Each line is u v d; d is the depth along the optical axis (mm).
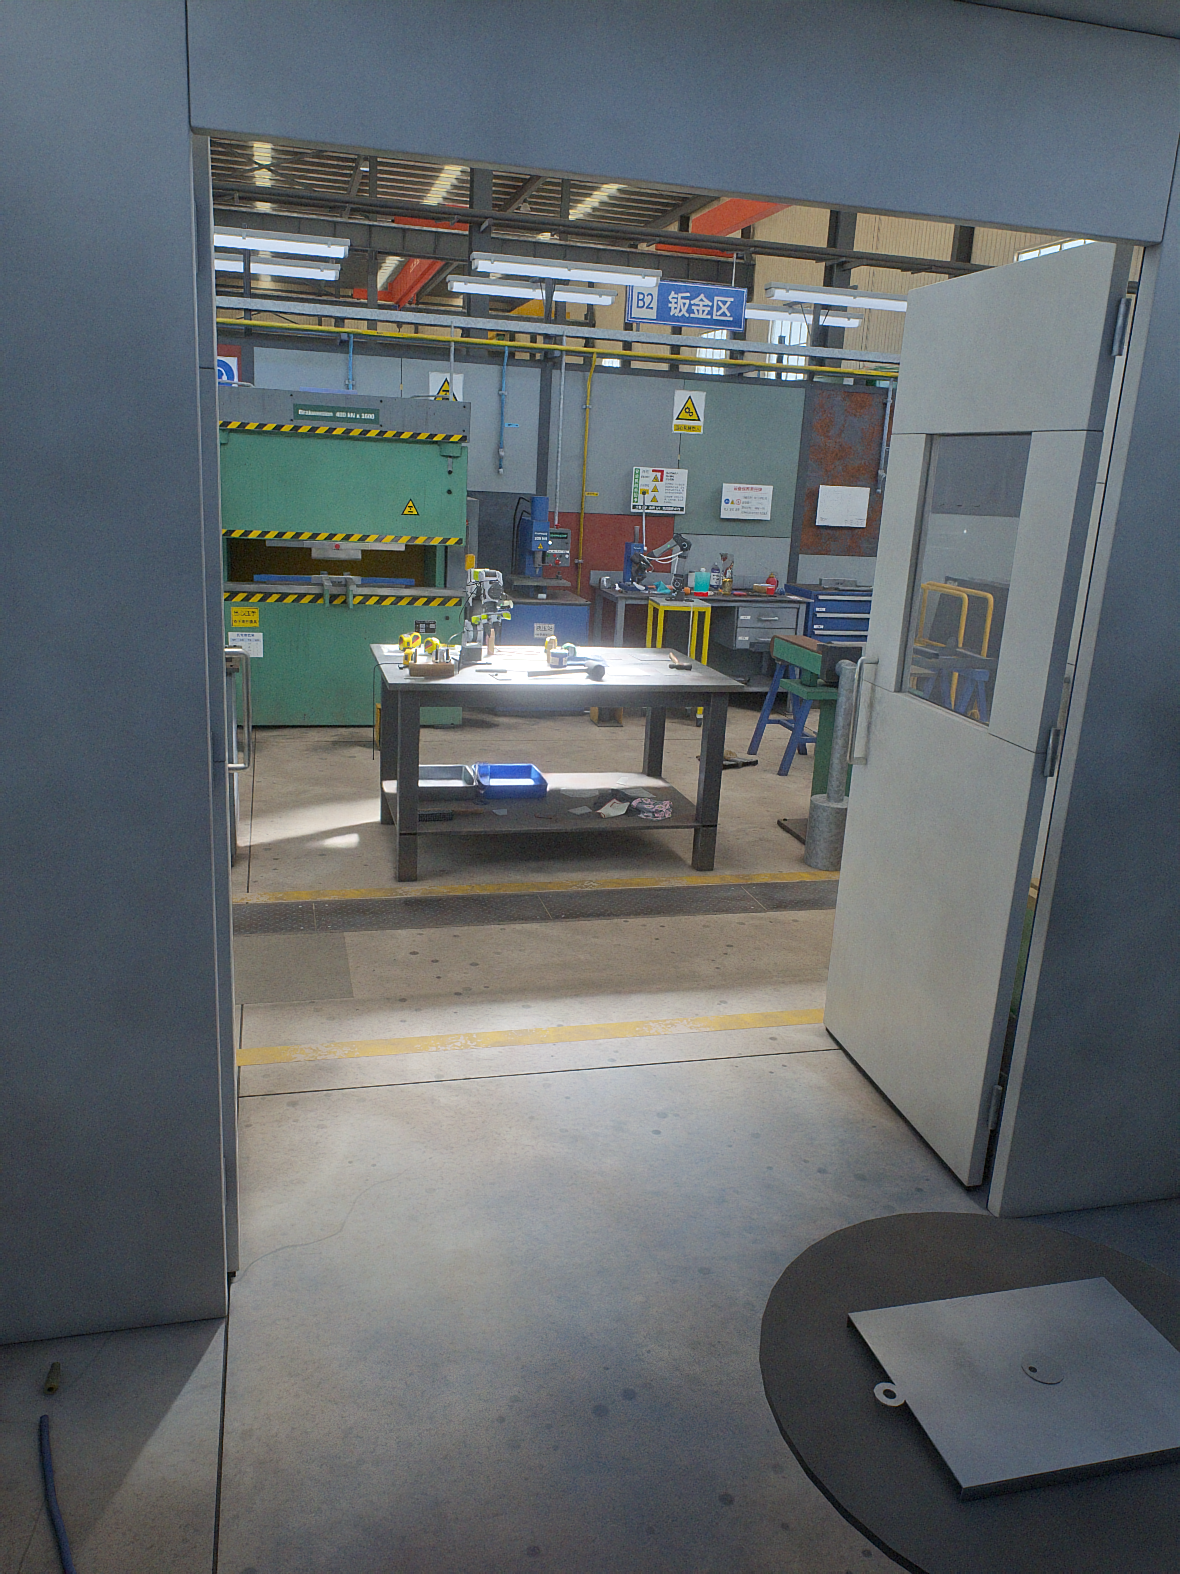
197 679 2062
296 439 7034
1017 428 2723
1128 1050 2831
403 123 1910
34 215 1817
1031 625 2674
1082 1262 1472
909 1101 3241
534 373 8359
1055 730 2636
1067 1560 1062
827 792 5358
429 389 8209
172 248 1875
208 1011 2230
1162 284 2318
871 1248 1477
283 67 1847
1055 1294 1384
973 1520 1098
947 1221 1539
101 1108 2229
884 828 3374
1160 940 2764
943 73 2103
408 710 4720
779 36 2017
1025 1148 2833
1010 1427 1185
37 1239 2267
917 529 3202
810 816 5375
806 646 5470
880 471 9155
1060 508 2568
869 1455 1164
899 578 3278
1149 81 2201
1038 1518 1104
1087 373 2475
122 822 2096
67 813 2068
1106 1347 1303
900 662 3298
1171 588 2511
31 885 2086
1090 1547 1076
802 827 5872
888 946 3355
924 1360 1269
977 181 2171
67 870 2095
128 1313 2357
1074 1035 2776
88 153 1813
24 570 1947
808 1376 1262
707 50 1995
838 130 2084
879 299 8258
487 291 8642
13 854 2064
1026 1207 2885
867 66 2067
